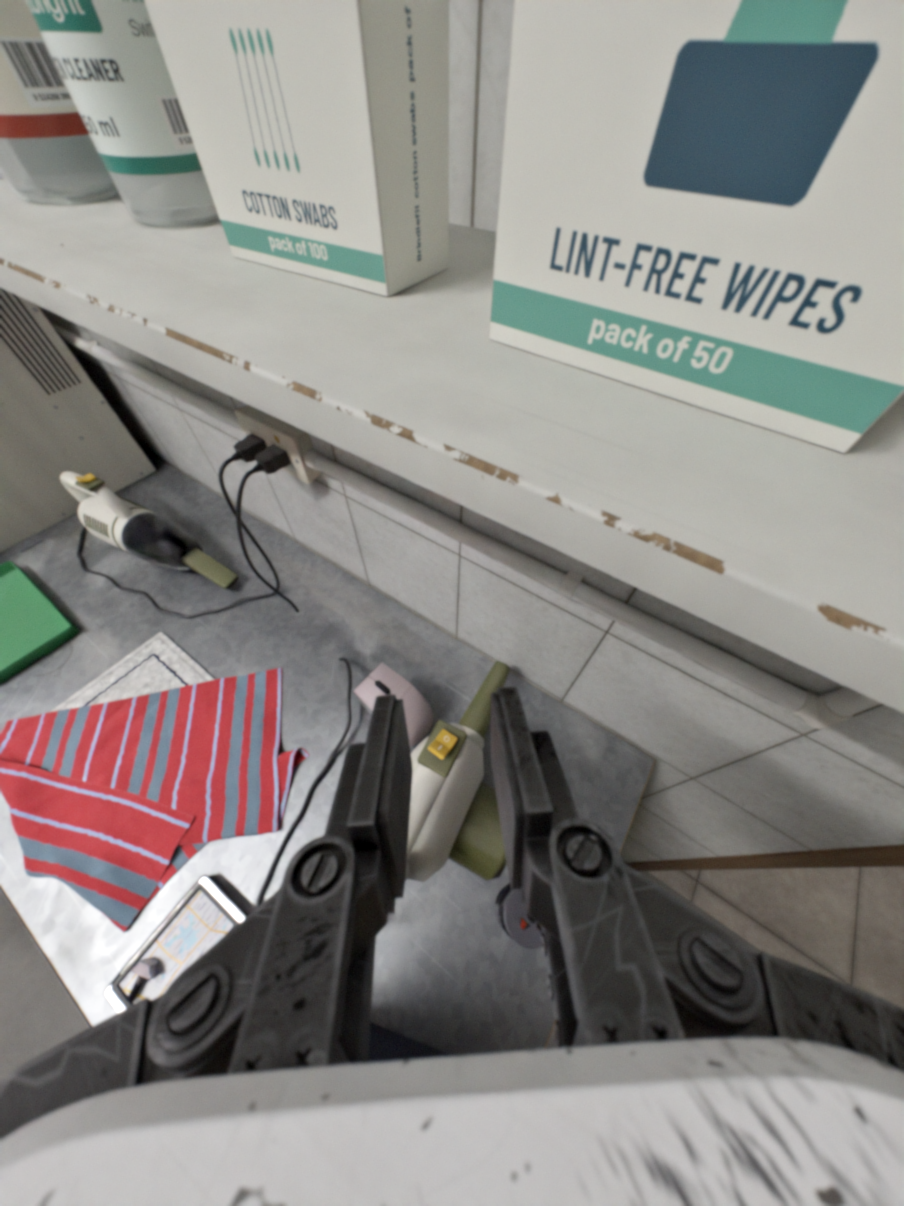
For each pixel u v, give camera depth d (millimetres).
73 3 165
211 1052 53
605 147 95
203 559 683
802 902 1105
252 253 188
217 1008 55
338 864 69
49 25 171
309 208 158
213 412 570
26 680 596
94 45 174
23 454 703
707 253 96
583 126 95
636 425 113
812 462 104
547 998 405
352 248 160
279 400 133
